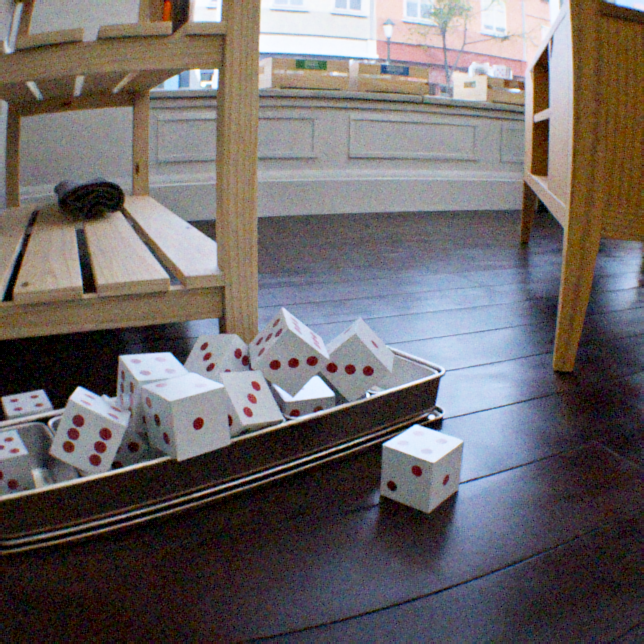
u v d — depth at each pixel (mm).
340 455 611
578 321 821
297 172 2293
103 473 462
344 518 520
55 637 334
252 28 741
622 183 766
